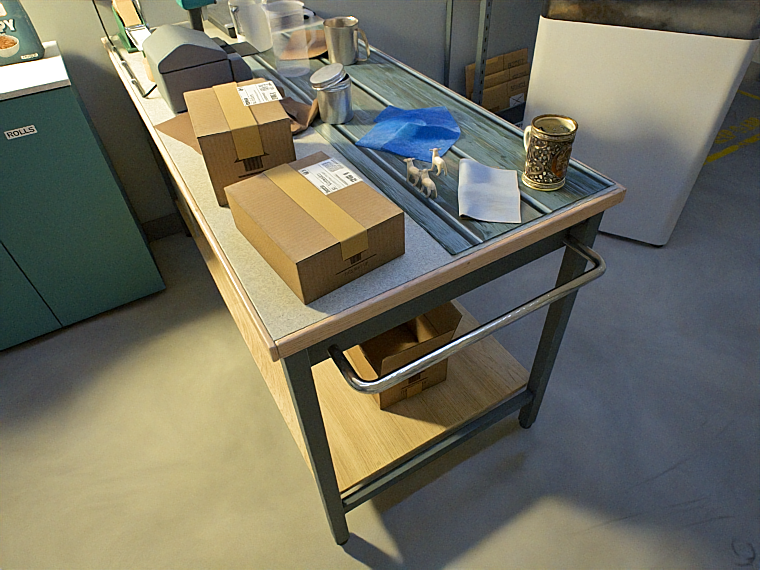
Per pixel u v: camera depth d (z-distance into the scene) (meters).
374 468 1.283
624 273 2.084
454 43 2.600
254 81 1.051
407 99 1.297
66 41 1.763
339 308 0.764
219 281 1.829
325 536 1.373
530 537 1.349
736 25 1.570
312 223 0.775
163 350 1.883
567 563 1.300
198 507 1.446
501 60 2.776
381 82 1.386
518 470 1.486
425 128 1.117
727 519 1.362
